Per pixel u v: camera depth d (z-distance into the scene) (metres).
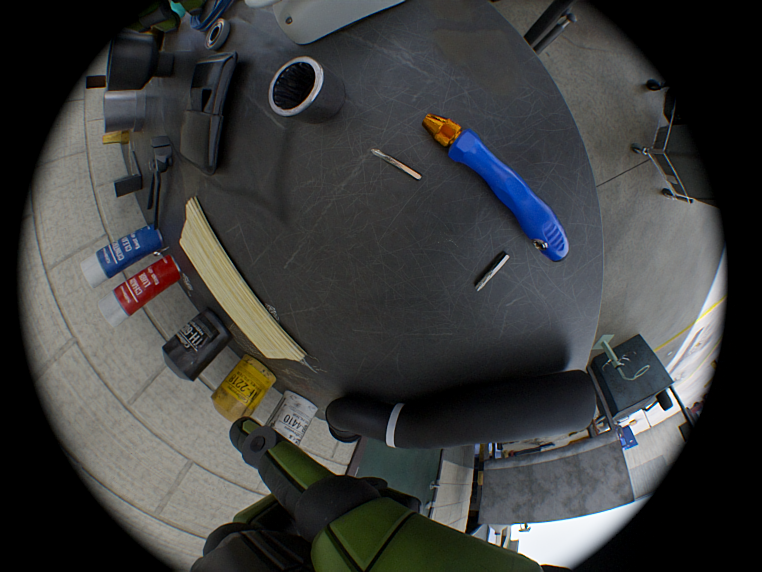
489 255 0.094
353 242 0.117
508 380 0.143
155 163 0.112
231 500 0.164
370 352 0.174
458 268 0.104
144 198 0.208
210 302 0.273
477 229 0.089
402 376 0.183
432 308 0.125
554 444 2.364
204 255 0.180
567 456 0.487
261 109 0.080
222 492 0.165
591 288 0.073
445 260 0.104
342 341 0.178
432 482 0.710
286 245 0.135
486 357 0.134
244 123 0.087
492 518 0.444
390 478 0.551
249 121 0.086
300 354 0.210
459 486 0.908
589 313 0.081
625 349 0.634
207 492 0.140
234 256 0.167
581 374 0.085
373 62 0.054
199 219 0.145
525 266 0.088
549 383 0.098
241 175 0.112
